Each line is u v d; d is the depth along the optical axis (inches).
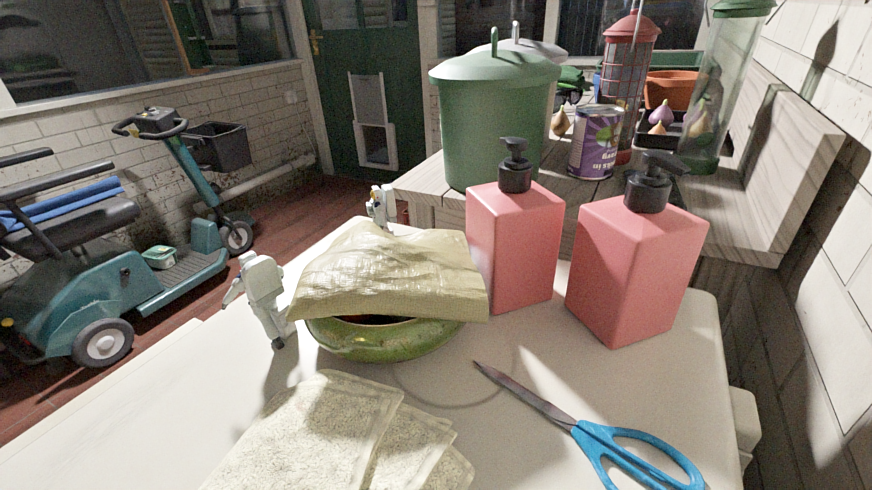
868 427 11.44
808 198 16.16
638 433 11.70
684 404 12.70
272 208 106.67
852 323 13.23
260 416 12.23
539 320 16.41
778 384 17.27
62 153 68.58
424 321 13.39
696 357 14.31
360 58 102.84
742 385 21.12
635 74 24.93
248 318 17.48
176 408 13.58
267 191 109.36
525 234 14.97
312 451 10.79
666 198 12.82
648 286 13.37
